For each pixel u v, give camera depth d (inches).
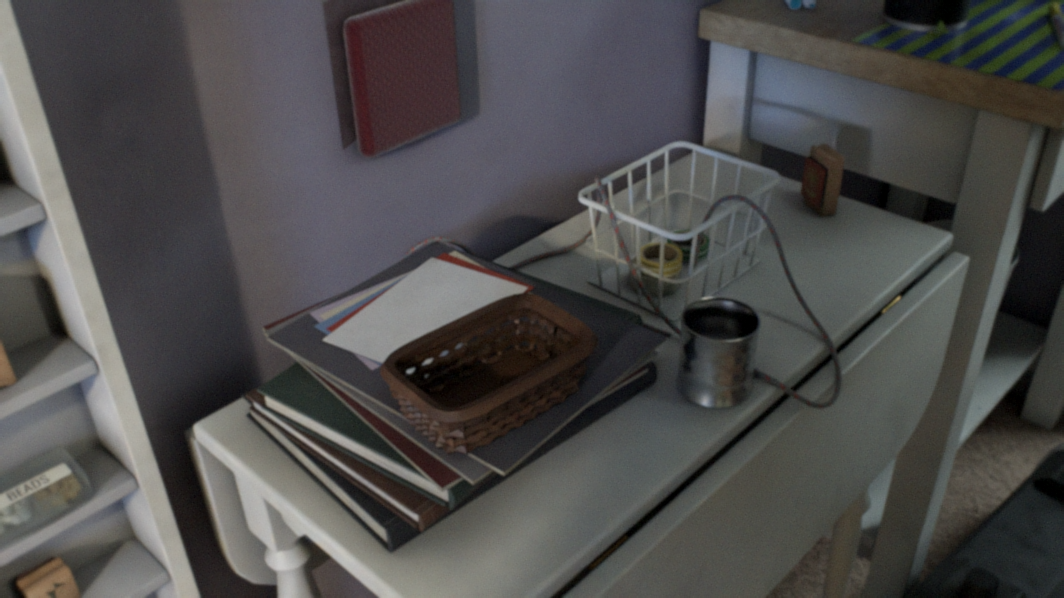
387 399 28.91
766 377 33.38
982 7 48.31
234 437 31.89
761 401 32.80
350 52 34.11
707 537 31.39
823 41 45.18
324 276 37.83
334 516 28.81
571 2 42.29
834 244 41.06
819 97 47.81
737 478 31.38
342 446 28.88
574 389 28.66
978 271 45.00
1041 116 39.72
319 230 36.80
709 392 32.14
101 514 33.93
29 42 26.76
